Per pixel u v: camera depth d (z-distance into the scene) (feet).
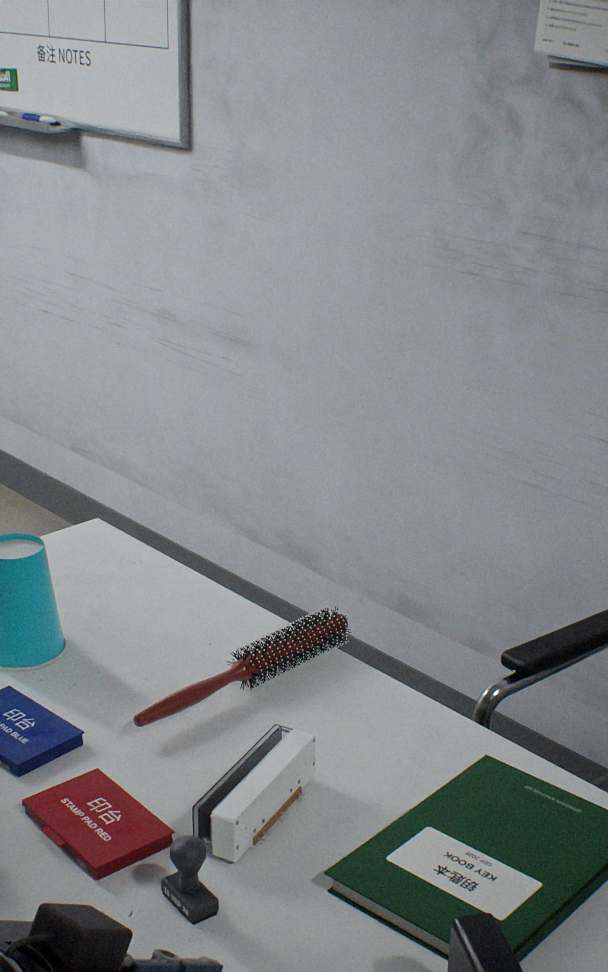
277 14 7.869
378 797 3.670
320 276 8.180
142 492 10.305
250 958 3.082
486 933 2.764
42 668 4.289
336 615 4.418
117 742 3.907
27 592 4.211
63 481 11.179
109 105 9.273
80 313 10.318
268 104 8.130
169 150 8.973
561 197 6.698
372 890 3.224
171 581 4.862
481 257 7.191
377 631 8.638
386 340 7.896
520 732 7.866
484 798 3.570
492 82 6.829
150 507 10.274
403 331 7.773
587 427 6.952
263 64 8.071
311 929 3.176
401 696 4.153
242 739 3.929
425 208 7.400
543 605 7.501
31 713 3.956
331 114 7.752
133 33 8.866
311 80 7.802
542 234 6.847
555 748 7.684
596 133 6.443
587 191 6.572
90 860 3.333
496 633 7.835
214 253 8.894
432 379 7.698
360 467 8.355
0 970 1.812
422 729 3.983
